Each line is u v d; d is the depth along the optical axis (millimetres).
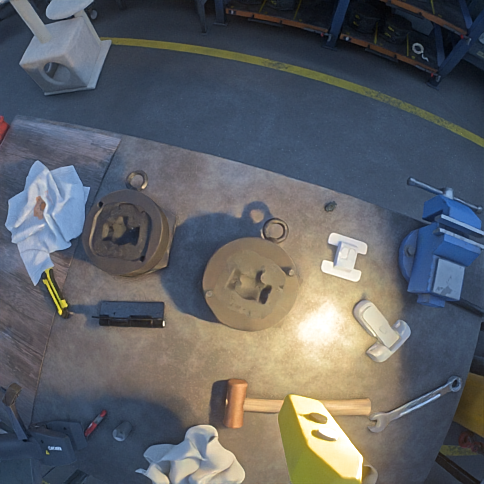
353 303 583
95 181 650
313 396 549
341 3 1356
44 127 689
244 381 544
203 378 564
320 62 1720
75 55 1480
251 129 1629
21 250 621
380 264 597
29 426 464
